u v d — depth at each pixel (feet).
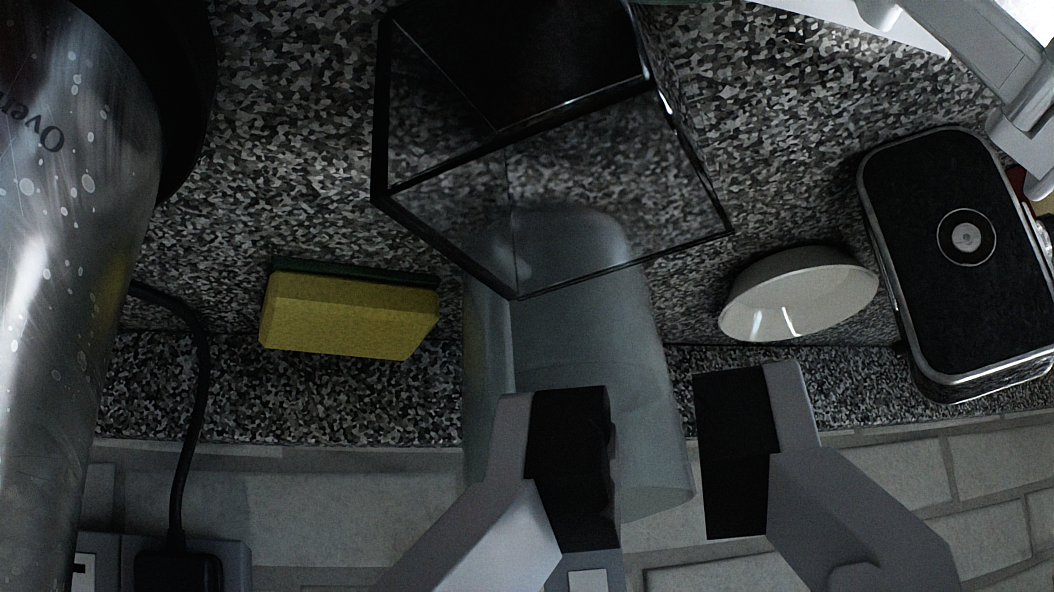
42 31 0.448
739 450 0.255
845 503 0.219
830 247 1.220
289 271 1.118
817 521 0.231
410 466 1.445
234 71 0.734
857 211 1.137
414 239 1.114
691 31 0.748
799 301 1.429
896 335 1.741
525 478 0.272
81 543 1.054
